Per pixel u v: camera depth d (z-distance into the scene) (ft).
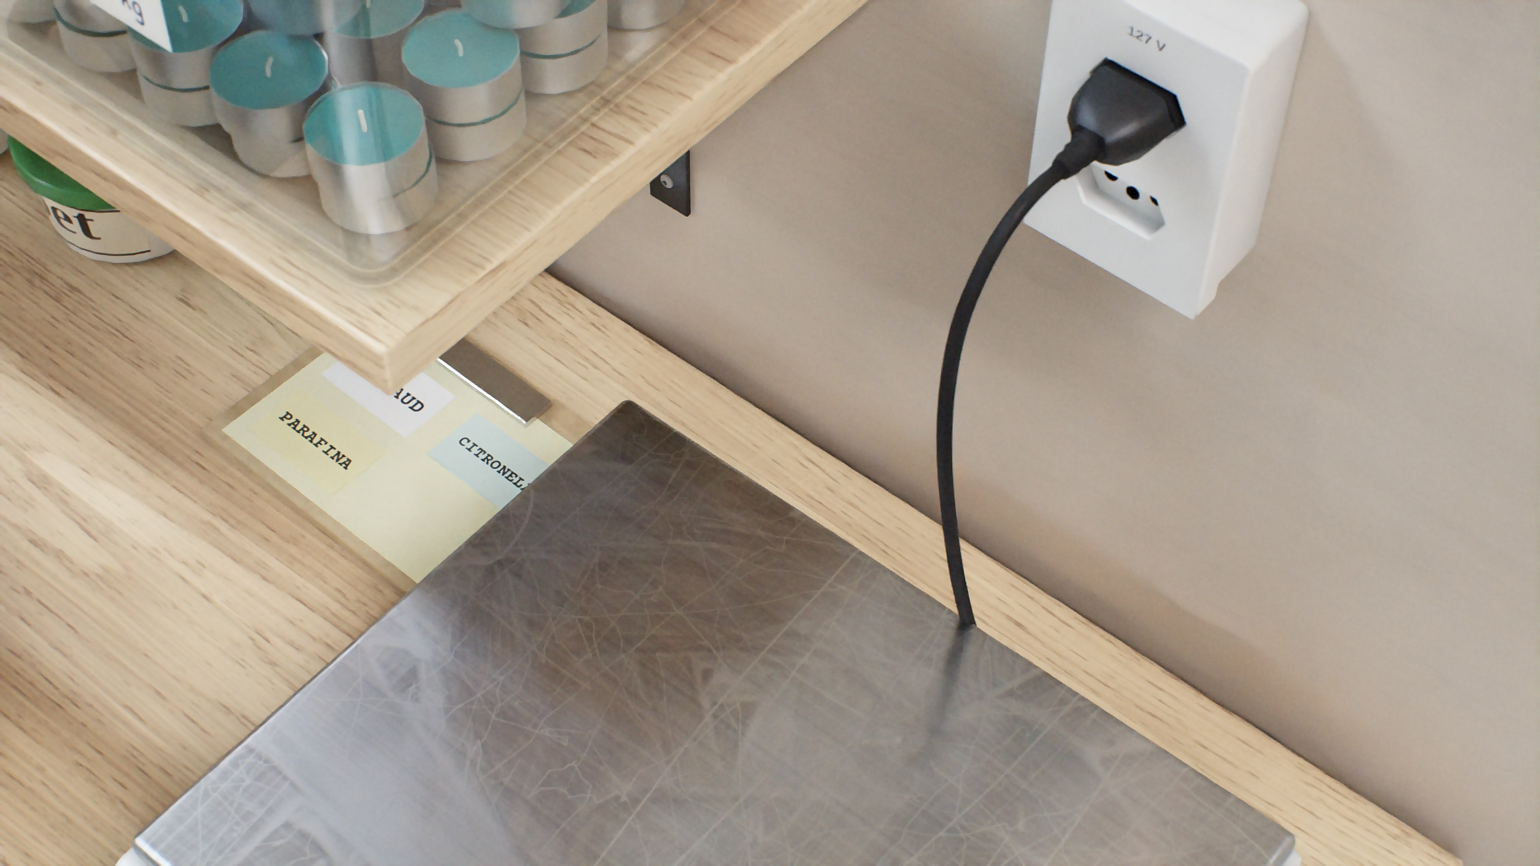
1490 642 3.112
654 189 3.702
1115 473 3.407
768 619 3.170
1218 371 3.134
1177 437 3.270
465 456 3.736
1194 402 3.203
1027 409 3.449
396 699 3.089
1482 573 3.043
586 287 4.033
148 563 3.637
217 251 2.660
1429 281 2.801
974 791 3.018
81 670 3.521
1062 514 3.549
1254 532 3.287
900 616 3.176
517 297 3.968
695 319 3.875
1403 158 2.714
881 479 3.807
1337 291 2.907
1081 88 2.710
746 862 2.954
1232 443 3.204
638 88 2.797
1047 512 3.571
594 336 3.919
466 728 3.064
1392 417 2.978
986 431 3.546
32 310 3.938
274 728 3.061
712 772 3.030
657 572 3.214
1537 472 2.875
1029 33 2.980
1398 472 3.030
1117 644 3.570
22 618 3.574
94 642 3.550
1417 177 2.717
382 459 3.734
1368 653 3.286
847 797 3.010
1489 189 2.661
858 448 3.795
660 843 2.968
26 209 4.074
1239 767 3.445
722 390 3.854
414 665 3.120
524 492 3.293
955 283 3.380
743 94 2.869
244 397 3.808
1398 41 2.618
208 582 3.617
